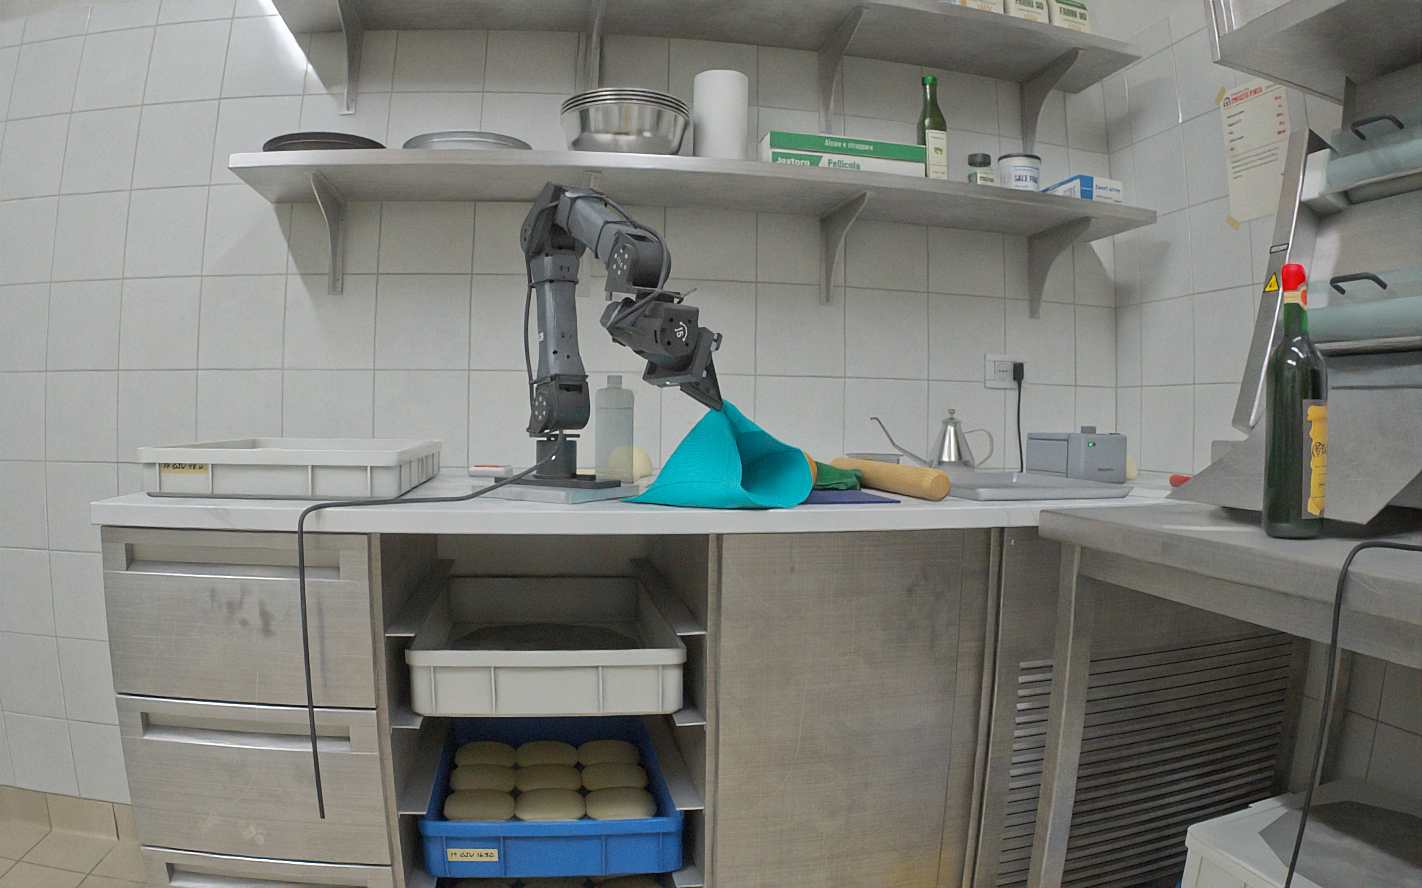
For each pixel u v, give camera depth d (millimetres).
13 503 1636
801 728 1221
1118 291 2115
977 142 2047
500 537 1825
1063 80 2011
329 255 1771
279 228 1753
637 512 1151
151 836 1045
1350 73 1165
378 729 1121
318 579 1094
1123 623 1319
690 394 1250
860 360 2000
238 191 1731
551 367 1292
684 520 1162
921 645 1251
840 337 1990
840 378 1993
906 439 2026
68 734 1668
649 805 1456
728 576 1195
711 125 1753
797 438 1977
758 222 1949
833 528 1200
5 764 1628
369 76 1778
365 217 1789
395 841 1145
